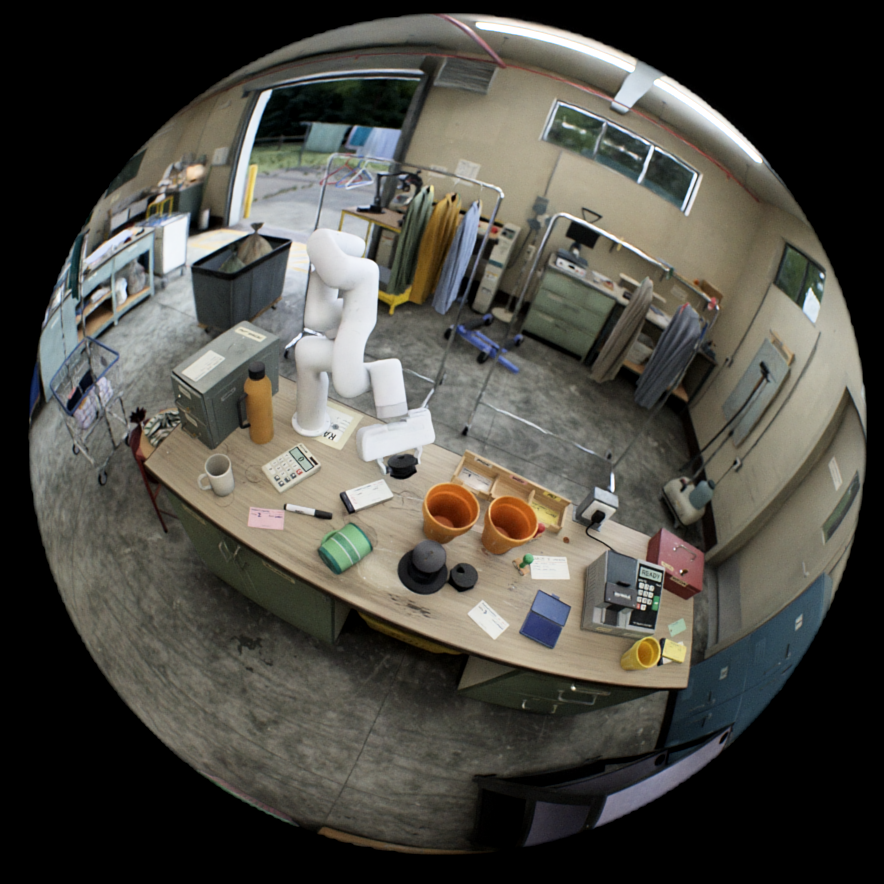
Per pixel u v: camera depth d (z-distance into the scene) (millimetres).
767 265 2339
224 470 944
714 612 2098
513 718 1430
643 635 893
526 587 996
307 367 978
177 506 1016
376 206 3178
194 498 876
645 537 1235
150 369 2251
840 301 920
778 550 1692
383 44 2002
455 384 3068
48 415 1441
